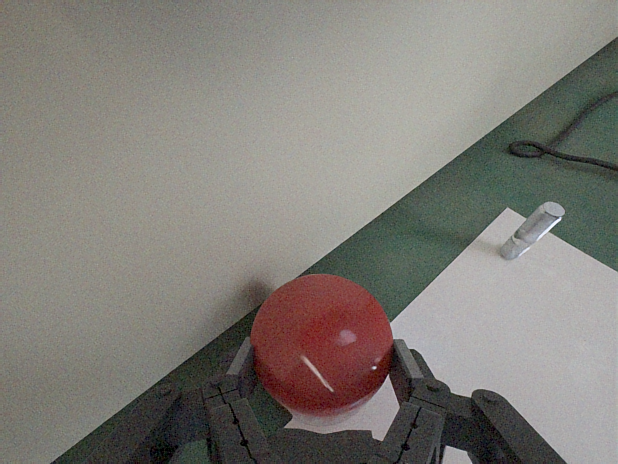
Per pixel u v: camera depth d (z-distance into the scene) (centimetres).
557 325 21.9
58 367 12.6
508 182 30.5
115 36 7.1
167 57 8.1
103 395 16.1
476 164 32.0
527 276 24.2
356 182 20.2
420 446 8.3
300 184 16.0
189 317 16.9
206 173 11.4
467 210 28.3
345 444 9.1
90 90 7.4
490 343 21.1
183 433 11.2
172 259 13.1
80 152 8.1
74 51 6.8
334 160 16.8
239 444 8.4
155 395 11.1
